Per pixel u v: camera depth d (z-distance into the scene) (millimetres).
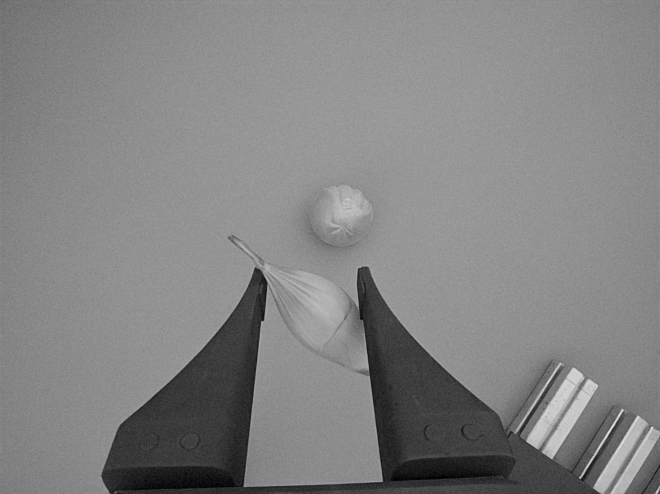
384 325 143
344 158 493
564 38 530
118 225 462
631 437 487
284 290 162
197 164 473
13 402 445
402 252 499
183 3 474
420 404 115
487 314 510
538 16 526
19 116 451
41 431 448
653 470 534
